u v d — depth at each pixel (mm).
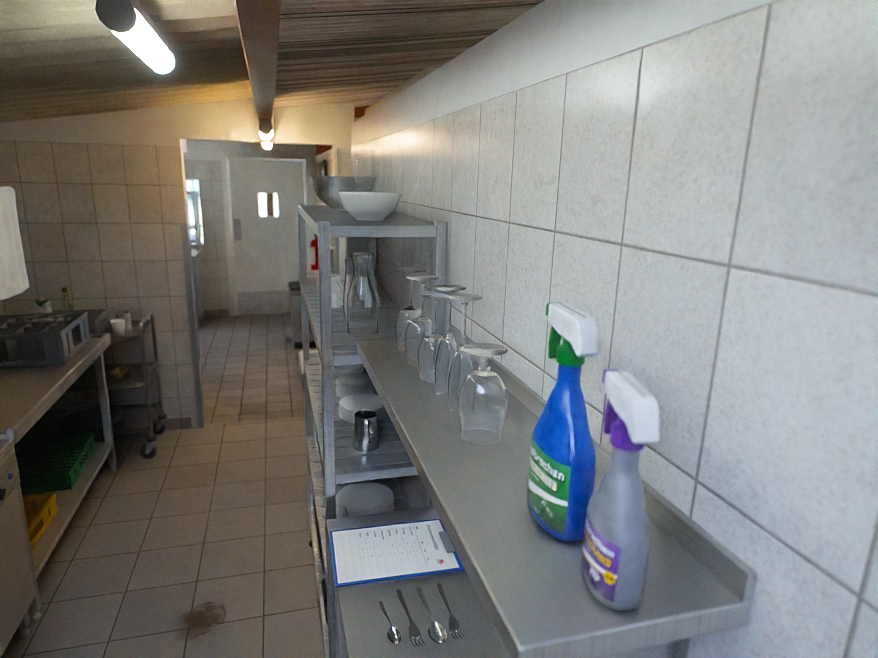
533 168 1050
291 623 2453
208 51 2459
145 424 3836
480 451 909
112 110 3655
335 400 2230
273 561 2845
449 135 1526
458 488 798
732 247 604
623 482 564
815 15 501
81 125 3649
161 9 1789
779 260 548
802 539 537
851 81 473
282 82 2850
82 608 2508
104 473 3634
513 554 660
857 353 479
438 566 1436
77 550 2890
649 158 729
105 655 2267
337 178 2191
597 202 849
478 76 1308
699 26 640
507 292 1193
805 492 532
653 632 568
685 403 684
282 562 2839
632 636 561
